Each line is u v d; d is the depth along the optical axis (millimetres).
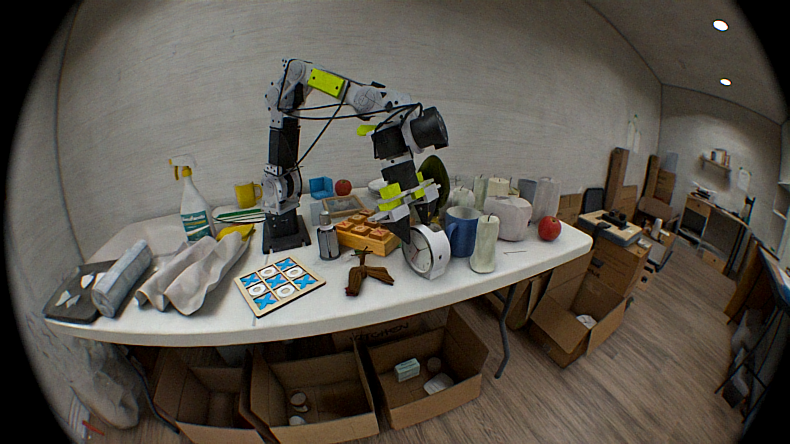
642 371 729
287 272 468
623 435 466
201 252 483
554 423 658
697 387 414
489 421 733
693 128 1625
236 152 851
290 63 409
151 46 456
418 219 732
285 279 451
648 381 655
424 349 1013
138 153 631
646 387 630
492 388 884
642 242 1208
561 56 1193
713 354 506
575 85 1327
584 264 1122
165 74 563
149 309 298
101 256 401
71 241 449
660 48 1083
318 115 924
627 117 1734
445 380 931
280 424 609
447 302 456
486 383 912
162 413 486
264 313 354
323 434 575
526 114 1277
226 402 691
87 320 175
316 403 802
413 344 965
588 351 794
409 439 684
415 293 433
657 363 725
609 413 603
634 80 1601
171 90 610
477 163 1289
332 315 377
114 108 470
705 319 800
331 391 868
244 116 807
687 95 1531
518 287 1107
